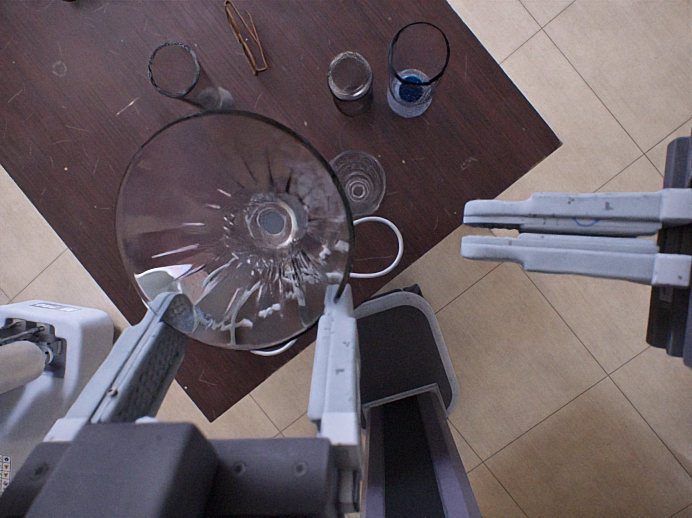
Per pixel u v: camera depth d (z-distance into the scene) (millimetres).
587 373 1335
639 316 1304
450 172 614
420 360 1137
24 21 662
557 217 146
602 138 1273
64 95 666
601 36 1249
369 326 1144
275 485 93
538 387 1355
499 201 156
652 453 1335
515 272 1332
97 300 1491
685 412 1314
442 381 1136
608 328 1317
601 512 1367
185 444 83
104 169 669
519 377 1359
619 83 1255
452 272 1353
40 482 99
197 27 635
